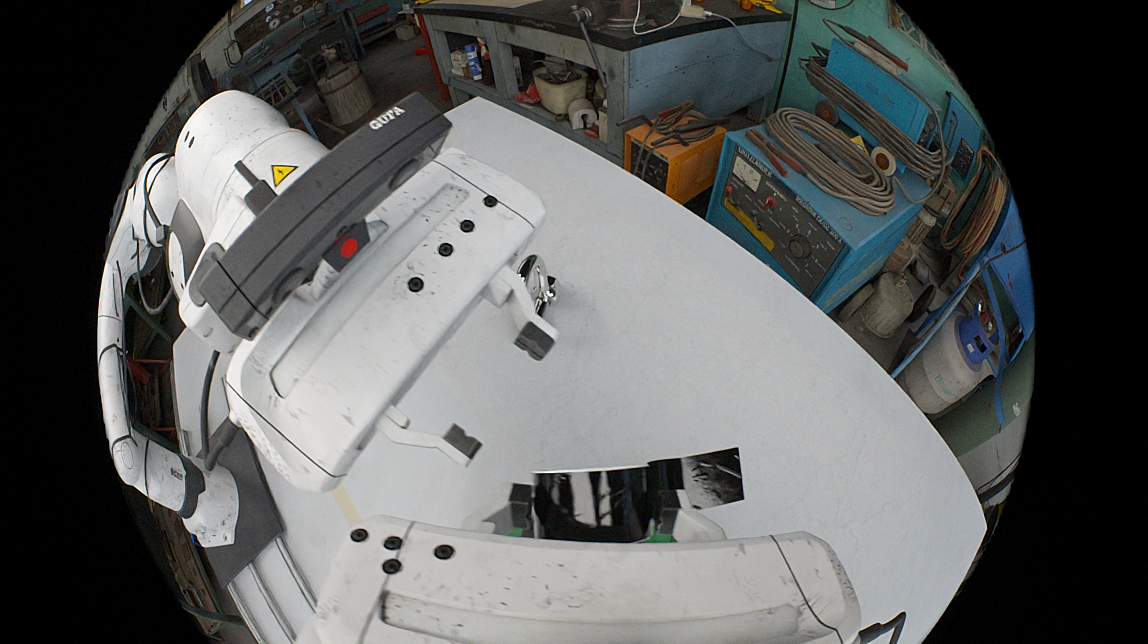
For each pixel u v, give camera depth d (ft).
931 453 1.516
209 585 3.108
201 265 0.422
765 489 1.616
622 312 2.123
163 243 0.527
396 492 1.757
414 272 0.596
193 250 0.518
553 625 0.335
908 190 2.911
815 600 0.313
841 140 3.008
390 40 13.763
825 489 1.564
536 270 1.908
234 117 0.460
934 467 1.470
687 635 0.314
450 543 0.432
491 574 0.392
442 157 0.674
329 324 0.536
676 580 0.385
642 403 1.879
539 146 2.905
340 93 8.482
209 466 0.426
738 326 2.026
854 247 2.568
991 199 2.242
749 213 3.543
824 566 0.358
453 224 0.641
